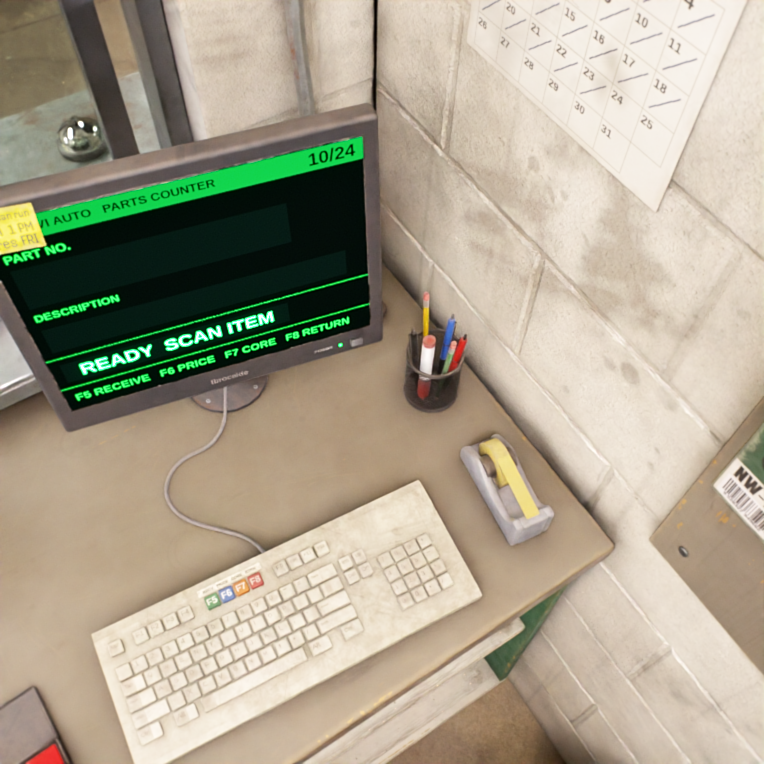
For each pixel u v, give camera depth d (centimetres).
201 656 93.0
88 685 94.1
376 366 119.5
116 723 91.9
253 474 109.4
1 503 106.4
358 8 98.4
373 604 97.8
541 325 99.5
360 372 118.8
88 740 90.9
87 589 100.3
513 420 118.9
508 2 76.9
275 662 93.3
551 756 175.4
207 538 104.3
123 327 86.8
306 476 109.4
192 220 79.7
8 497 106.9
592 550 104.4
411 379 118.0
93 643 96.7
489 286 106.7
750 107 59.1
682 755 120.6
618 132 71.8
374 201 86.5
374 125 79.1
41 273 77.9
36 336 83.5
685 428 83.4
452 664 136.9
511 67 81.0
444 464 110.8
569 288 90.6
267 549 103.6
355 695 94.1
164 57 95.8
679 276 73.8
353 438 112.8
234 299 89.6
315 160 79.6
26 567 101.7
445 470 110.3
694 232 69.7
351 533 101.6
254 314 92.5
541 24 74.2
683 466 86.7
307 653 94.6
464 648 97.6
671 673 111.5
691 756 118.0
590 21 68.7
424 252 119.9
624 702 130.8
